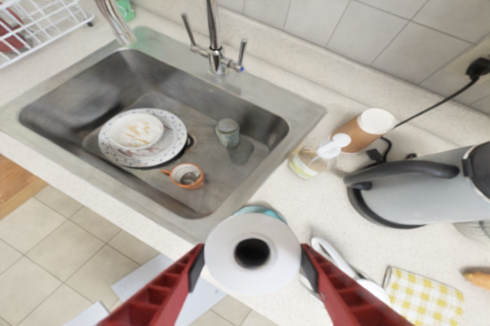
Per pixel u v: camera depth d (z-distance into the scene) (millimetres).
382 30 374
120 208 412
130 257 1186
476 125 432
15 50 495
